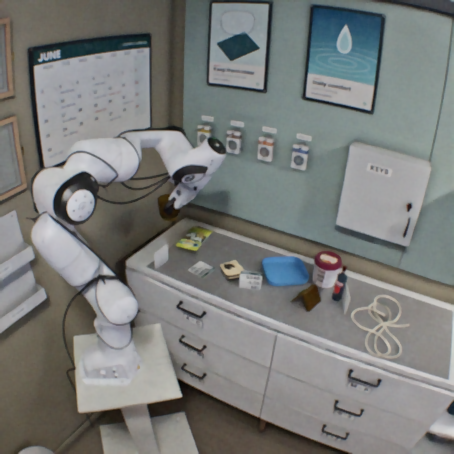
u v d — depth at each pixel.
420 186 1.148
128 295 0.925
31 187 0.784
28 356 1.247
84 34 1.057
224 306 1.357
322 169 1.393
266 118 1.409
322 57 1.179
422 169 1.118
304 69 1.241
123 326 1.005
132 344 1.102
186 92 1.528
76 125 1.172
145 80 1.404
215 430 1.774
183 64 1.492
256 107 1.408
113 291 0.915
